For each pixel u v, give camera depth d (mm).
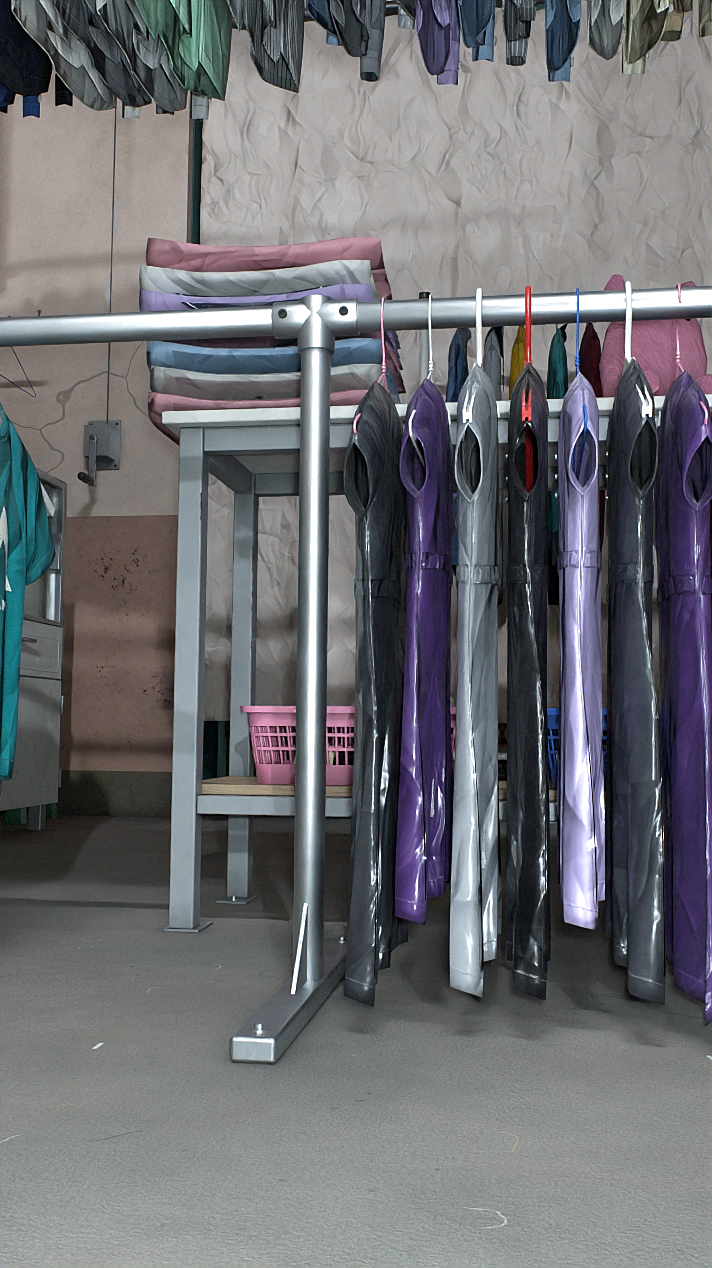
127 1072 955
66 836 2990
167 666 3709
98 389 3817
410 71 3670
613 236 3560
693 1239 651
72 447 3815
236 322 1273
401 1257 626
